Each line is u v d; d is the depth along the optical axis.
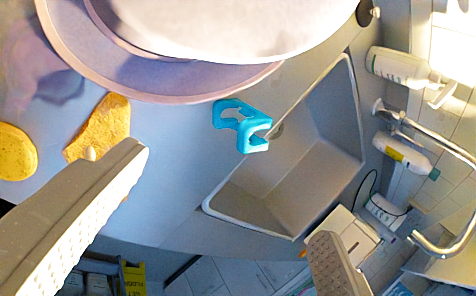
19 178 0.137
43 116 0.136
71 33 0.117
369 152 0.574
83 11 0.111
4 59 0.094
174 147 0.227
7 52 0.094
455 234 0.553
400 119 0.372
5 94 0.107
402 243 1.351
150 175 0.230
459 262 0.366
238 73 0.203
